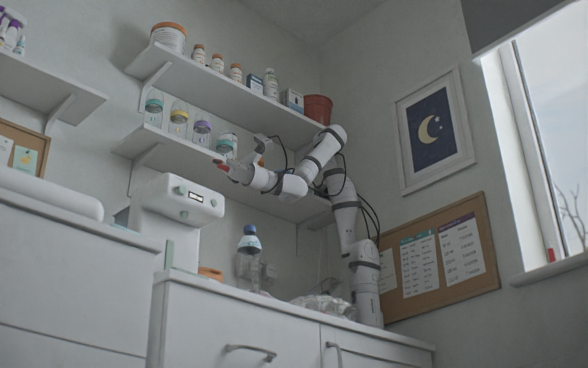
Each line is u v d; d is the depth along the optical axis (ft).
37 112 6.828
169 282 5.138
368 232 7.541
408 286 7.448
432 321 7.070
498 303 6.555
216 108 8.377
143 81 7.934
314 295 6.378
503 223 6.887
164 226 6.136
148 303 4.738
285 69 9.893
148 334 5.065
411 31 9.157
